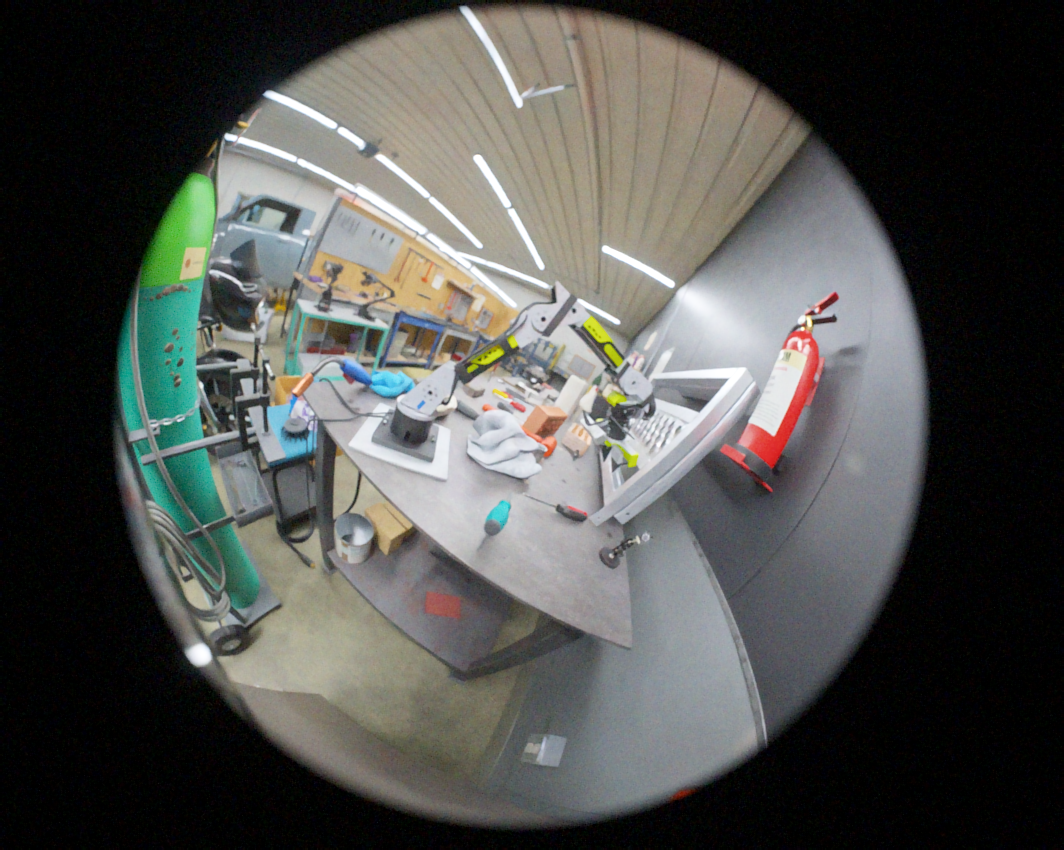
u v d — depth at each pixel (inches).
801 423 11.25
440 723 13.42
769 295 20.64
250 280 16.68
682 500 25.97
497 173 81.23
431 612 26.70
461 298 167.64
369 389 23.39
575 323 16.64
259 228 46.22
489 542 14.51
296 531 28.58
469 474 20.35
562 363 315.41
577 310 16.12
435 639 23.11
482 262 294.61
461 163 77.43
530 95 23.46
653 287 126.31
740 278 32.46
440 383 17.23
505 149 59.90
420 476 16.74
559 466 32.02
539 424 36.15
